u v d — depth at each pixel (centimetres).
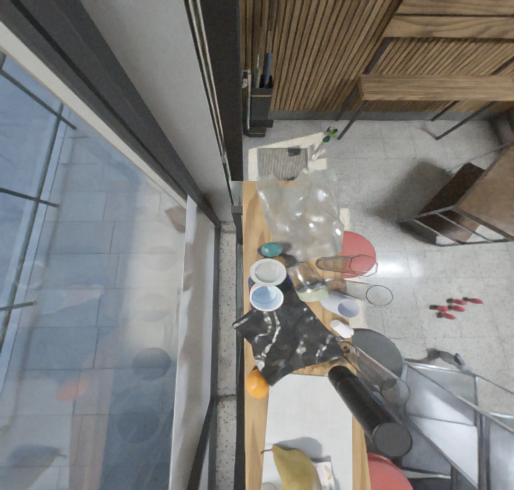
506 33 104.6
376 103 154.3
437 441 87.4
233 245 86.4
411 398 104.4
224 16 16.0
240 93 21.9
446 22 99.5
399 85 123.7
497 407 122.2
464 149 166.9
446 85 124.6
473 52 117.3
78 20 13.5
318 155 154.8
